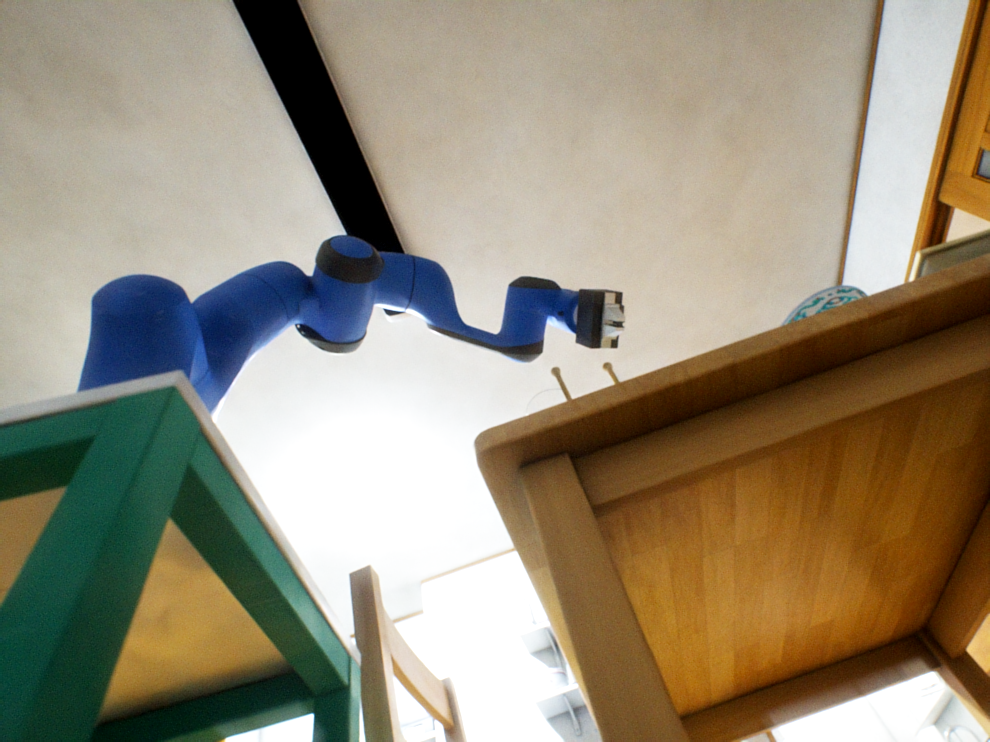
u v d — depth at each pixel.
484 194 2.111
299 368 2.389
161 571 0.419
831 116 2.228
